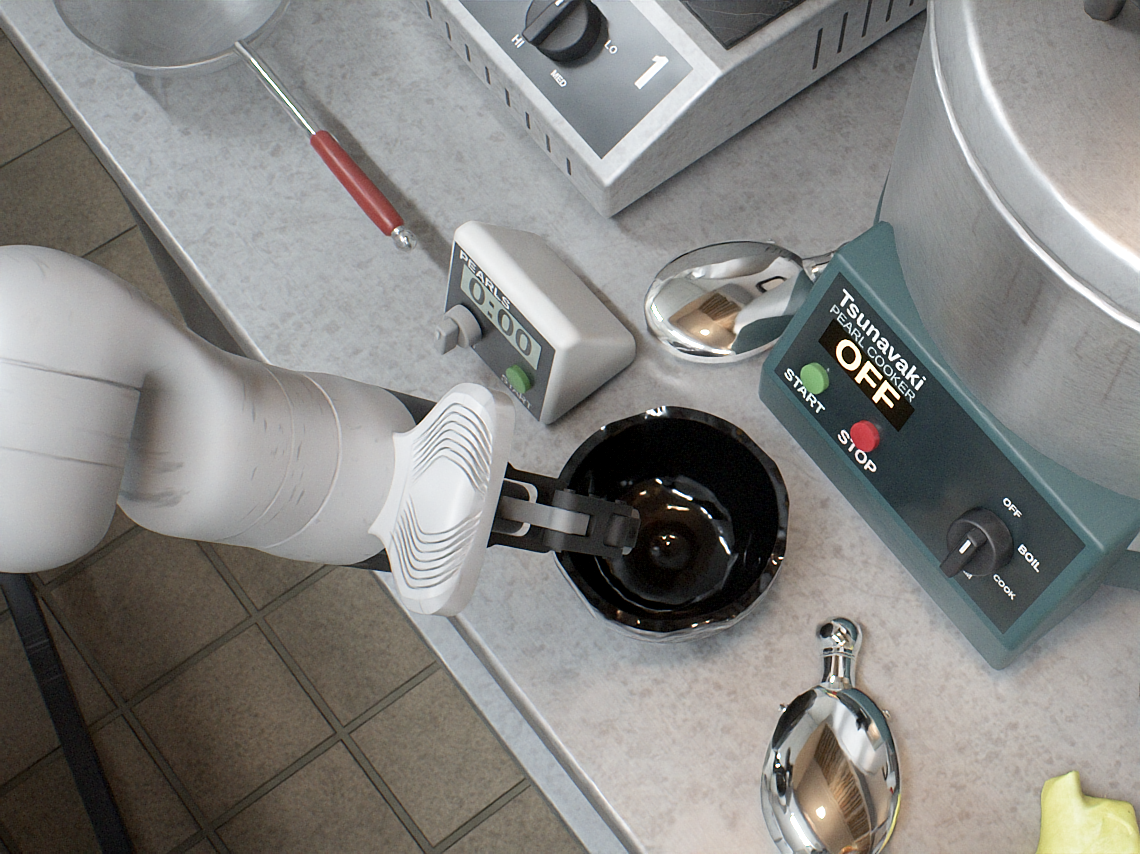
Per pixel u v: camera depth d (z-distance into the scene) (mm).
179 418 653
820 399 1010
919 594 1052
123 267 2033
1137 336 792
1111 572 1023
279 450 673
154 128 1116
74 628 1857
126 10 1149
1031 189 789
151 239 1586
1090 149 791
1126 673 1048
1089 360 836
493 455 724
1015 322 860
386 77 1153
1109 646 1054
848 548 1059
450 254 1106
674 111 1074
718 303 1081
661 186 1145
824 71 1170
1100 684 1043
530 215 1124
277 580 1905
